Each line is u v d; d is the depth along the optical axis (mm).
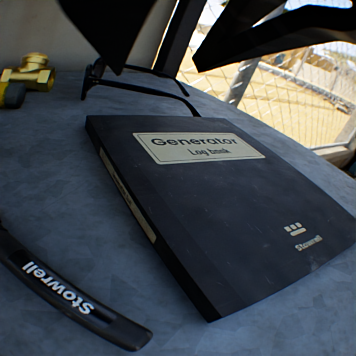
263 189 183
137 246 132
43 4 271
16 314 78
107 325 77
